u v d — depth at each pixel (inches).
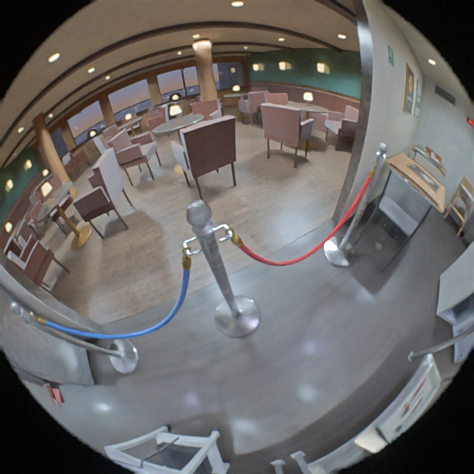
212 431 19.86
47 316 20.90
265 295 47.46
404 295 36.53
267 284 49.70
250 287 49.65
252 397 27.72
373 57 16.36
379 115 31.10
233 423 22.02
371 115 29.78
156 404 24.82
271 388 29.03
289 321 41.35
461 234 39.36
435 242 44.86
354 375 25.79
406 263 44.03
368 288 42.64
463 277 15.20
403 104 32.76
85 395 18.45
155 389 28.48
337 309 40.89
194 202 15.28
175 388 29.52
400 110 34.30
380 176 57.05
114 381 27.40
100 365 30.19
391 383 17.93
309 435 15.25
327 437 12.60
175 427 19.70
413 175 34.23
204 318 44.23
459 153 28.01
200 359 36.03
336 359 31.00
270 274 51.77
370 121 31.15
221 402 27.04
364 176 47.83
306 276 49.69
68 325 27.23
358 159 40.88
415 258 43.95
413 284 37.60
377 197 69.89
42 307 18.79
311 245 56.89
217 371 33.59
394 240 52.04
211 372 33.41
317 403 23.05
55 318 23.04
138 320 43.50
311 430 16.55
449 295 20.74
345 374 27.00
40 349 11.59
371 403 16.22
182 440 13.29
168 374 32.42
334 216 61.26
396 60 16.50
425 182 31.52
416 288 36.07
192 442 13.19
